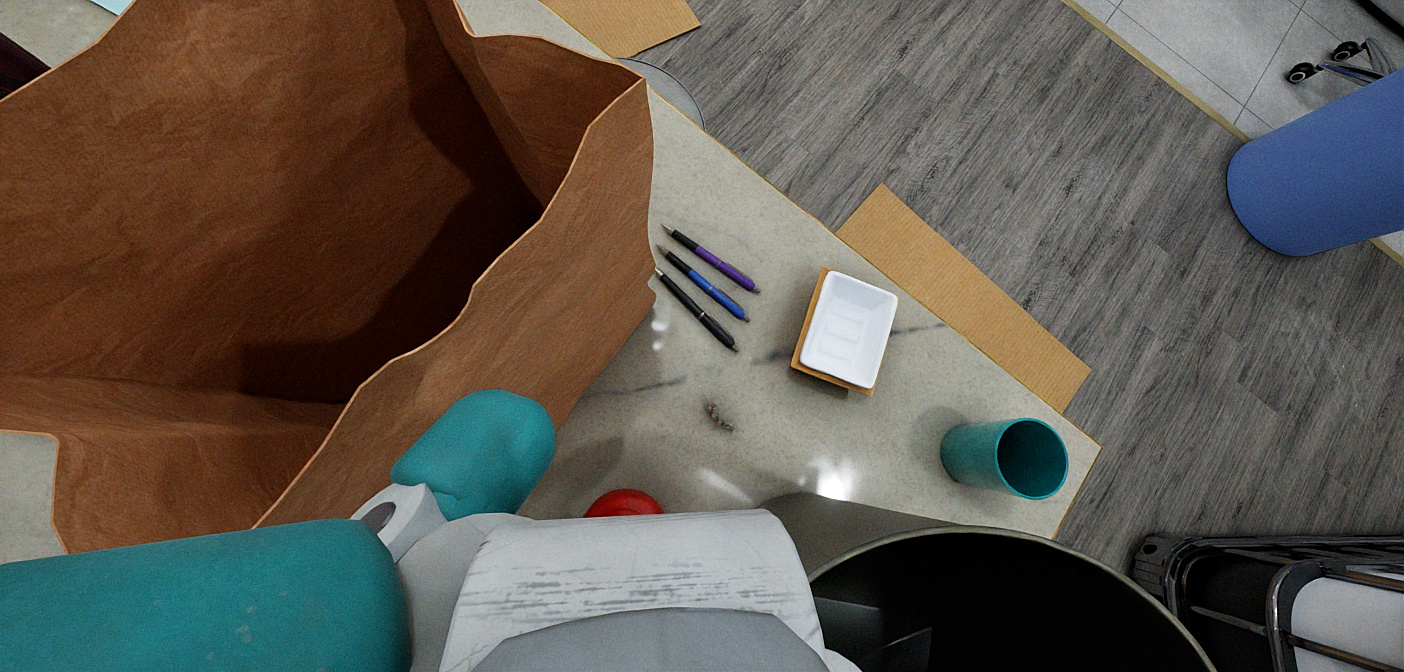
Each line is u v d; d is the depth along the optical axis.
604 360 0.461
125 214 0.203
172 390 0.262
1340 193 1.415
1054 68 1.666
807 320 0.520
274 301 0.299
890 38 1.601
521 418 0.081
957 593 0.401
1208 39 1.781
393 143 0.301
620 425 0.512
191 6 0.184
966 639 0.390
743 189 0.578
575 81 0.210
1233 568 1.215
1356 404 1.577
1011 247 1.517
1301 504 1.486
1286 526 1.466
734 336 0.545
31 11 0.510
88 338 0.220
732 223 0.569
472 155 0.358
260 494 0.223
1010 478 0.520
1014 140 1.591
